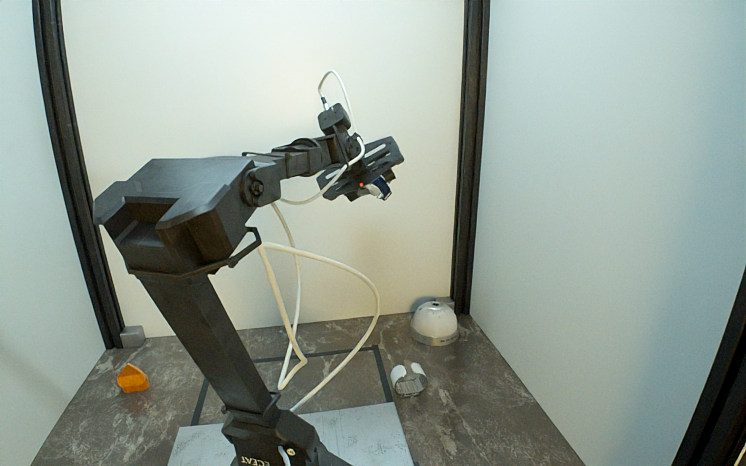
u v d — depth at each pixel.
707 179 0.354
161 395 0.718
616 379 0.499
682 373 0.395
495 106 0.776
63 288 0.707
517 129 0.702
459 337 0.897
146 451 0.594
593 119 0.508
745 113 0.307
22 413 0.548
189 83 0.737
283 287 0.917
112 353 0.836
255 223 0.855
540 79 0.617
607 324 0.512
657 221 0.421
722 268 0.345
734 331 0.298
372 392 0.732
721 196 0.341
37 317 0.620
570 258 0.583
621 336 0.487
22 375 0.563
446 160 0.885
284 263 0.898
